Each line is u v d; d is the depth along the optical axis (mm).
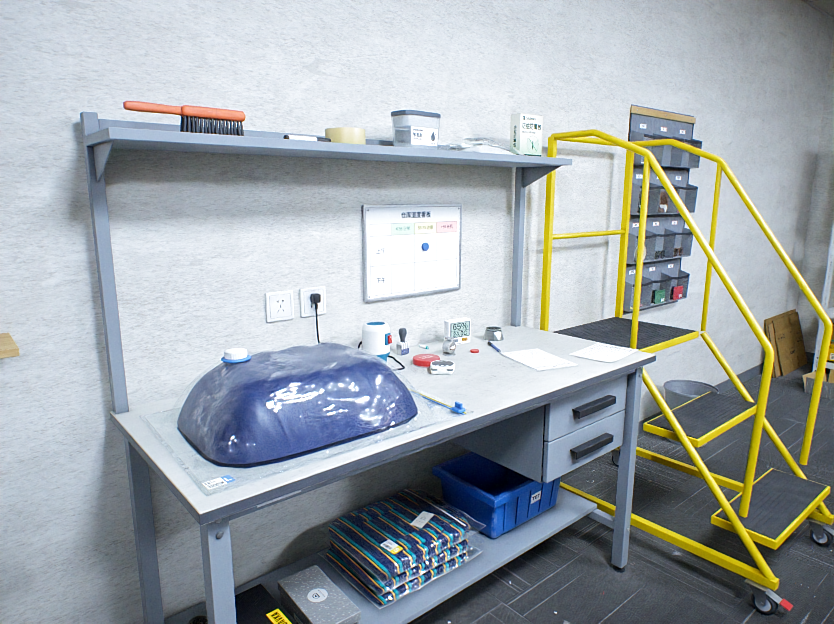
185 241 1470
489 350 1942
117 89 1320
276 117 1576
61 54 1242
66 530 1392
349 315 1832
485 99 2072
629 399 1920
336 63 1668
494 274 2246
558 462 1715
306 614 1443
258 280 1615
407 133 1745
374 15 1725
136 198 1381
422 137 1682
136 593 1526
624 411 1927
